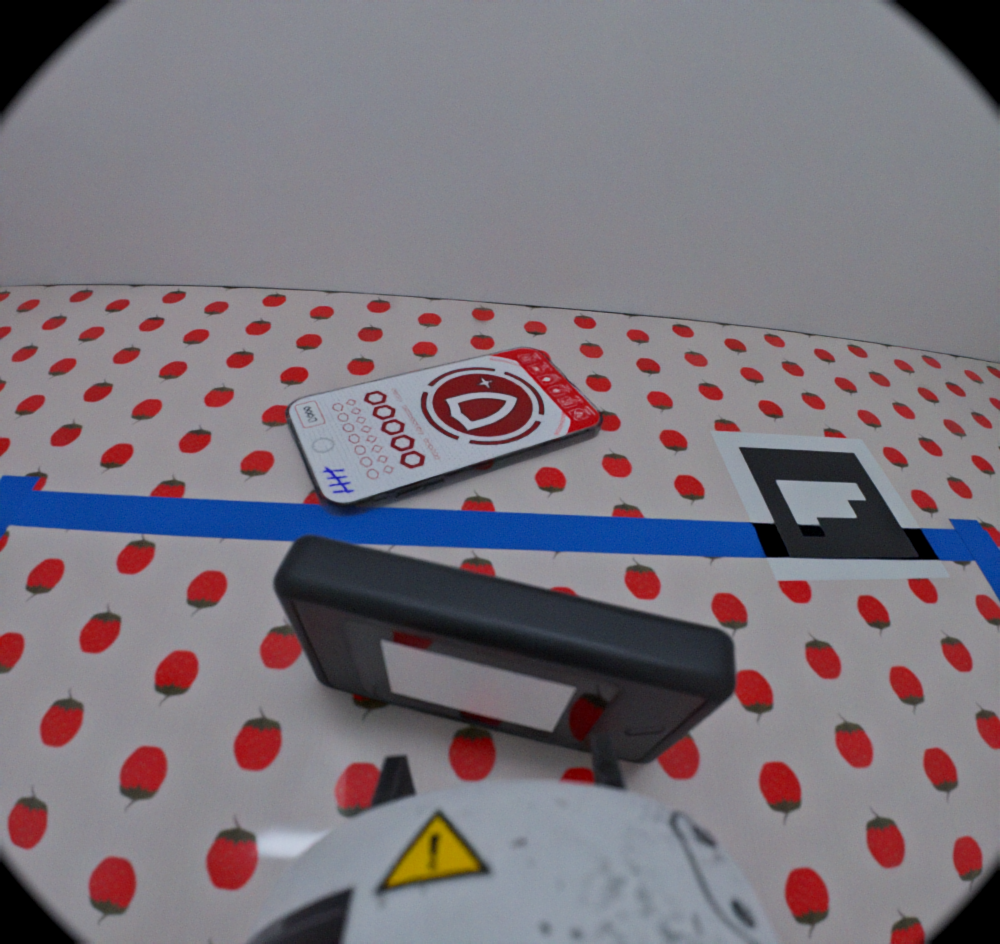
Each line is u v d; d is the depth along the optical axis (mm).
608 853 61
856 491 265
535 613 124
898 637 208
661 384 311
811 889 144
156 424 251
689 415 294
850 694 189
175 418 255
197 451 242
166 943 120
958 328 367
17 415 247
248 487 230
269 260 332
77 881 126
